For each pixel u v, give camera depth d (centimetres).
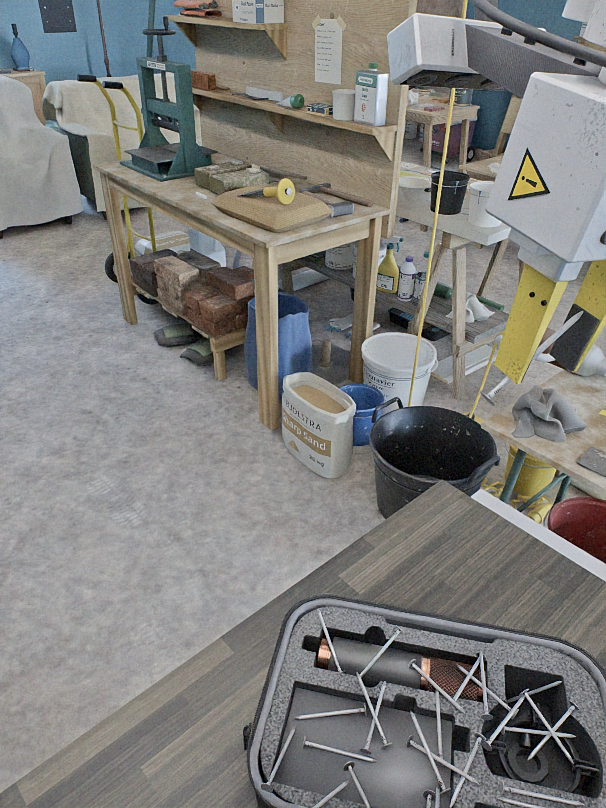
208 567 194.2
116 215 295.1
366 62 221.6
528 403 153.6
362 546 84.0
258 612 75.1
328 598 66.0
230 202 223.8
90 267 391.6
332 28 227.6
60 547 200.1
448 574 80.3
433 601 76.8
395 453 224.8
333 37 228.7
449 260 410.4
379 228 241.3
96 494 220.7
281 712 56.0
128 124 488.7
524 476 218.6
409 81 31.6
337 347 310.8
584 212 23.1
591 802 50.2
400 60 31.2
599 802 50.2
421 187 252.7
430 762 53.5
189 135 265.2
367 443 245.9
